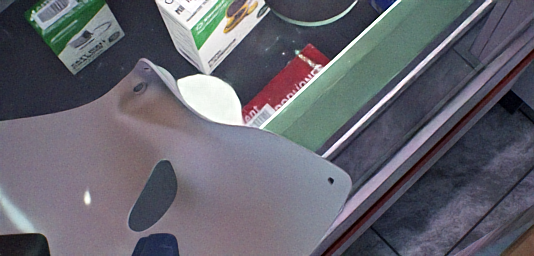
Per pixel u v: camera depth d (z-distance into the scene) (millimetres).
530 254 352
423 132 841
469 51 876
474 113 1020
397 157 835
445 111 846
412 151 836
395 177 898
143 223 842
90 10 808
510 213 1321
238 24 630
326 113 404
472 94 850
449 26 416
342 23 893
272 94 784
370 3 892
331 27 892
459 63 873
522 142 1353
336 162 849
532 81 1215
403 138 823
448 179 1342
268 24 897
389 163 834
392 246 1316
